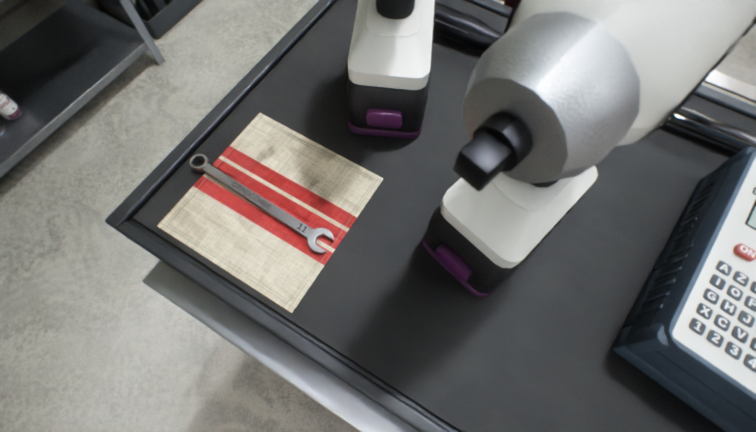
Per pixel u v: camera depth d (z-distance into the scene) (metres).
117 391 1.171
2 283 1.296
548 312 0.341
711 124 0.400
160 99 1.617
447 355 0.325
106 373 1.191
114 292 1.291
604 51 0.120
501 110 0.136
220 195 0.380
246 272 0.349
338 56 0.457
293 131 0.412
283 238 0.363
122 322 1.253
